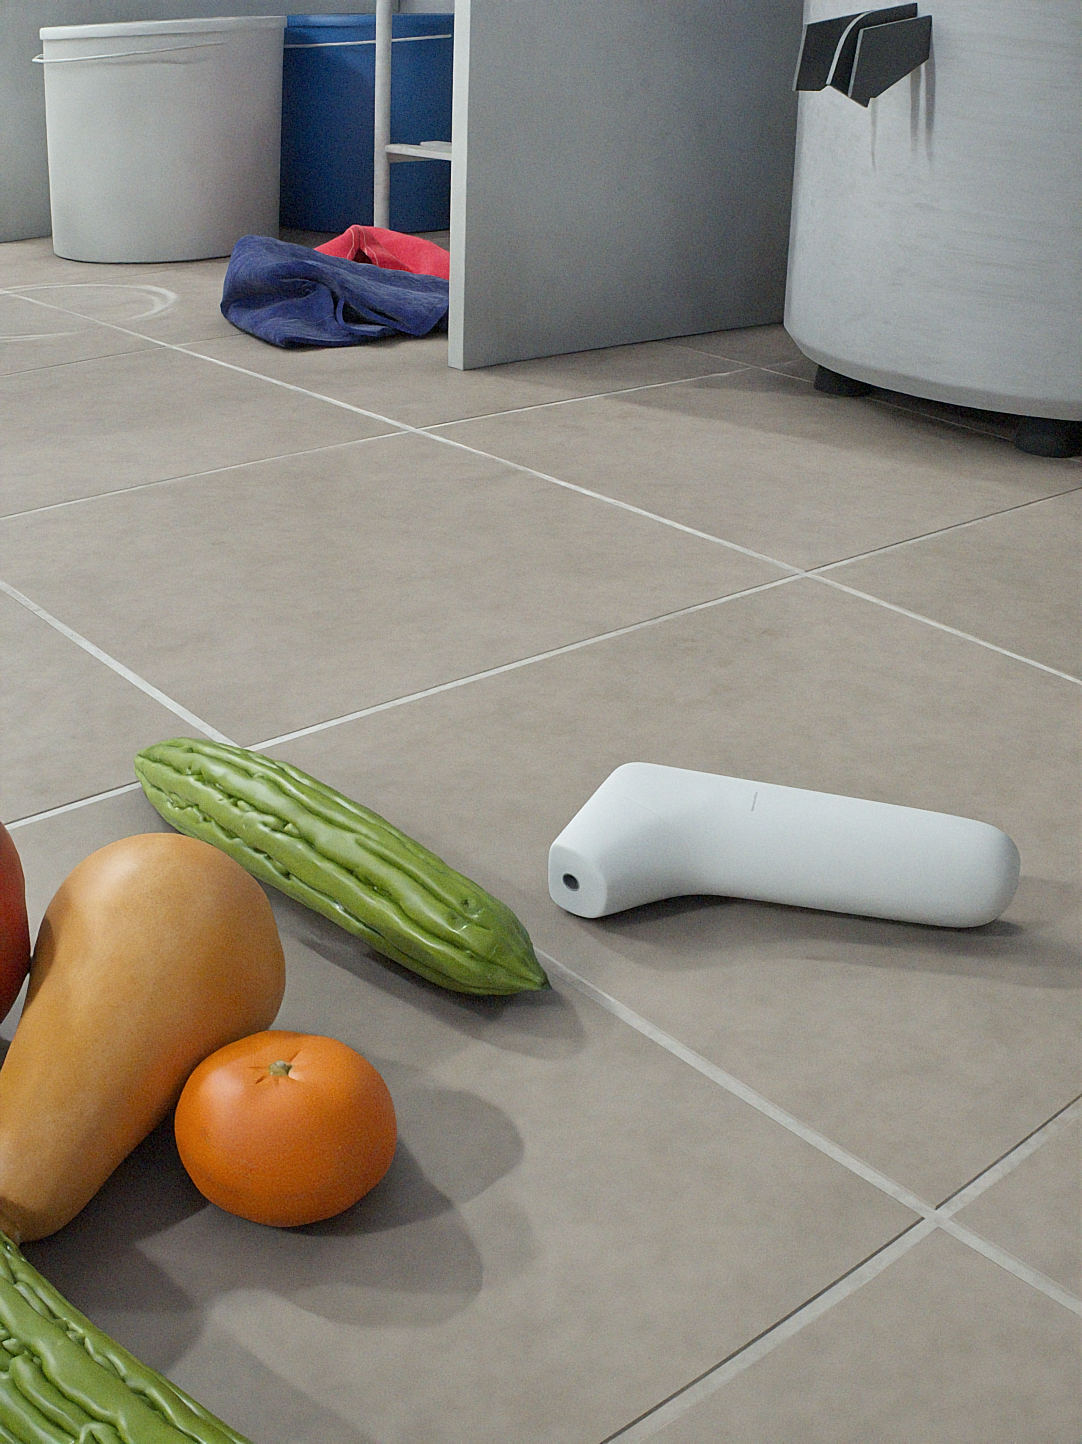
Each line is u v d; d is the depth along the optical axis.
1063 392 0.965
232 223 1.602
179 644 0.688
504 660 0.682
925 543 0.839
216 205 1.581
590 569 0.785
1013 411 0.987
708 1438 0.317
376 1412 0.321
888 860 0.484
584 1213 0.381
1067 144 0.897
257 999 0.398
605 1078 0.429
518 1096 0.421
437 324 1.277
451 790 0.575
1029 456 1.010
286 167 1.772
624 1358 0.338
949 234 0.949
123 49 1.478
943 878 0.481
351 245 1.399
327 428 1.007
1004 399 0.979
